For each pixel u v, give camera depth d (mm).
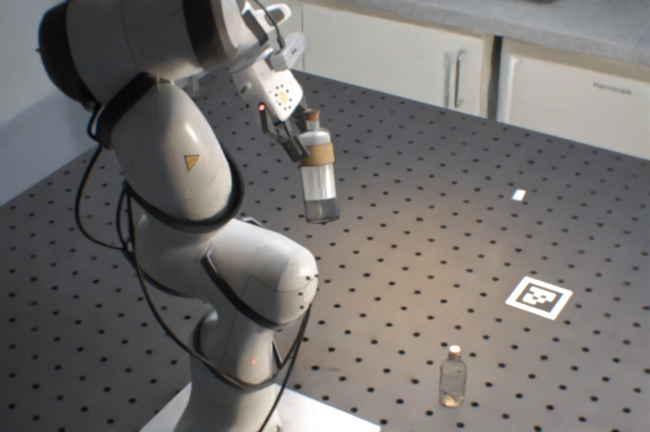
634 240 2009
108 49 1123
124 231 2058
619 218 2071
